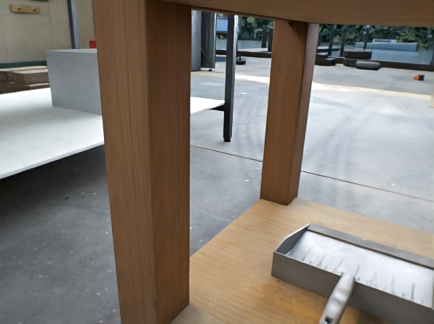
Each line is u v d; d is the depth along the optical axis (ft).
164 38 1.143
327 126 8.199
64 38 19.951
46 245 3.354
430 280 1.902
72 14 7.694
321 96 12.325
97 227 3.697
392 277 1.921
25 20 17.847
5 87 10.386
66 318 2.509
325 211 2.664
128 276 1.510
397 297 1.575
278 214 2.598
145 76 1.122
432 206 4.407
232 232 2.344
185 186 1.448
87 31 21.129
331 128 8.033
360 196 4.627
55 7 19.052
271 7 1.186
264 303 1.729
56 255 3.211
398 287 1.844
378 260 2.066
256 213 2.603
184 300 1.661
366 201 4.490
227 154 6.062
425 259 2.094
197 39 18.348
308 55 2.374
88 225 3.729
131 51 1.122
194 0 1.029
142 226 1.354
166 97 1.220
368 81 17.367
